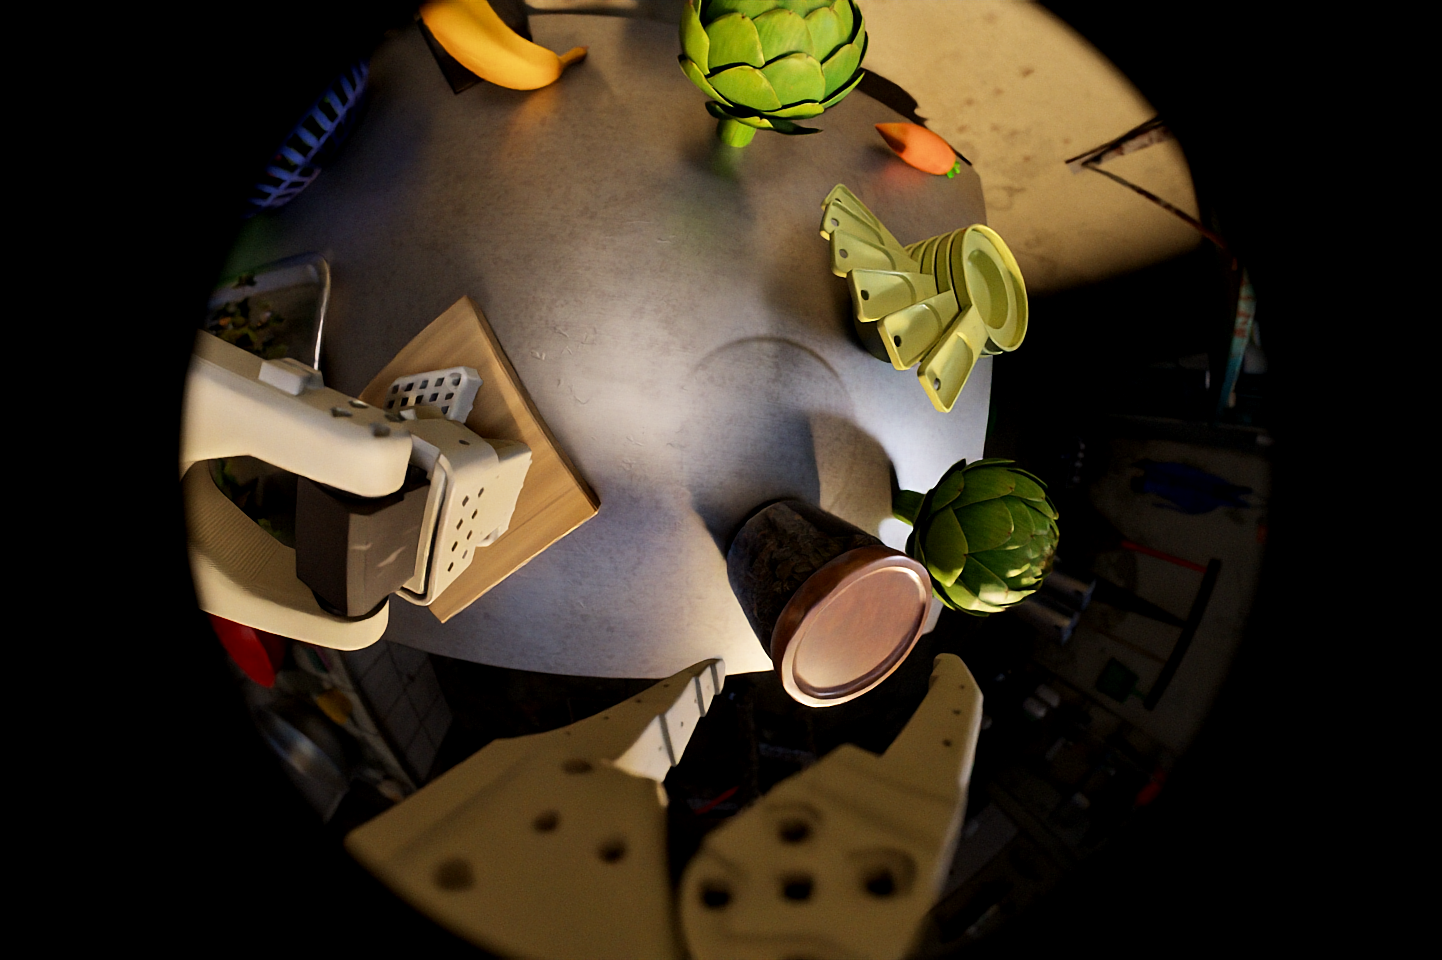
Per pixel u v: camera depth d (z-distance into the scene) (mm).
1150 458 1032
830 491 234
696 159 167
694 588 216
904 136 169
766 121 114
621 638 207
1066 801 703
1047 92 98
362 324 122
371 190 98
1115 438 1293
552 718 969
